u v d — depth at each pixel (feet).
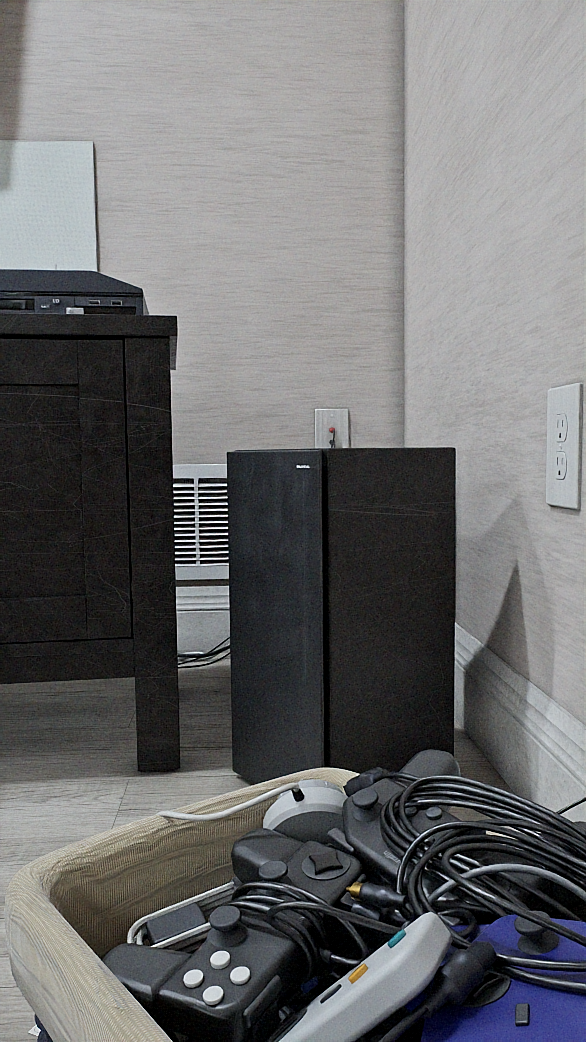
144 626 3.369
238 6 5.225
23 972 1.421
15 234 5.235
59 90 5.200
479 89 3.674
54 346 3.229
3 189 5.206
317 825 1.810
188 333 5.384
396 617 3.059
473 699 3.772
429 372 4.754
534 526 3.070
